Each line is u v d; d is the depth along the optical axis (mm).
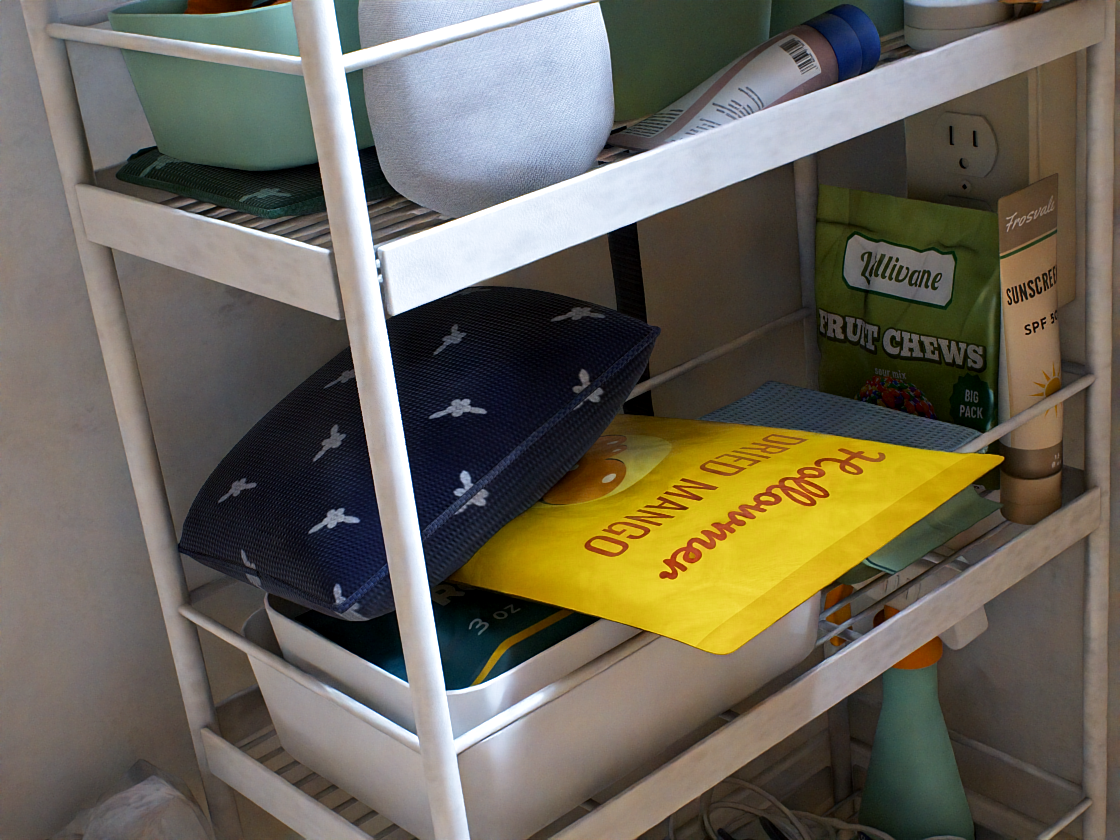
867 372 827
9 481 663
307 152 542
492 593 630
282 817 645
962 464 607
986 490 812
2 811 694
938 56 628
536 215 518
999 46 651
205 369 710
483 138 527
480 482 599
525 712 567
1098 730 827
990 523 905
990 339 776
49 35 572
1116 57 759
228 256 527
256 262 516
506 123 530
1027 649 917
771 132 578
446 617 623
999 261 767
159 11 596
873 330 814
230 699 693
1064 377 838
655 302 875
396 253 486
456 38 488
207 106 546
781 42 614
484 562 609
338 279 489
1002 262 727
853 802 990
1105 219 728
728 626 532
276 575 601
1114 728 891
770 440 643
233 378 720
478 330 628
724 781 897
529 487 620
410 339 637
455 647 616
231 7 594
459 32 488
